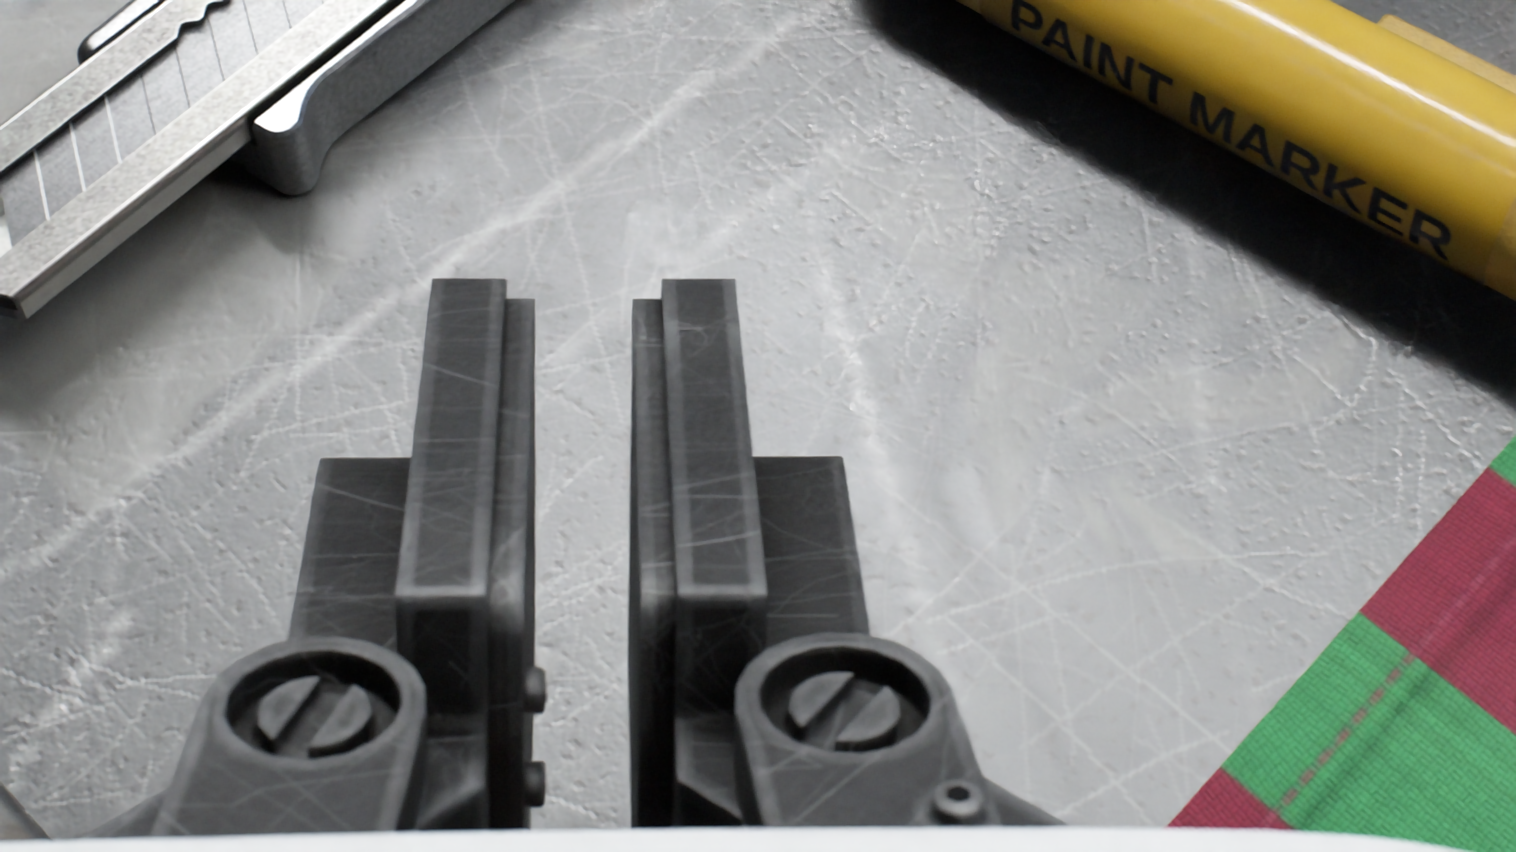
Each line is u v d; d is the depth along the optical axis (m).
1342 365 0.294
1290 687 0.268
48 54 0.327
